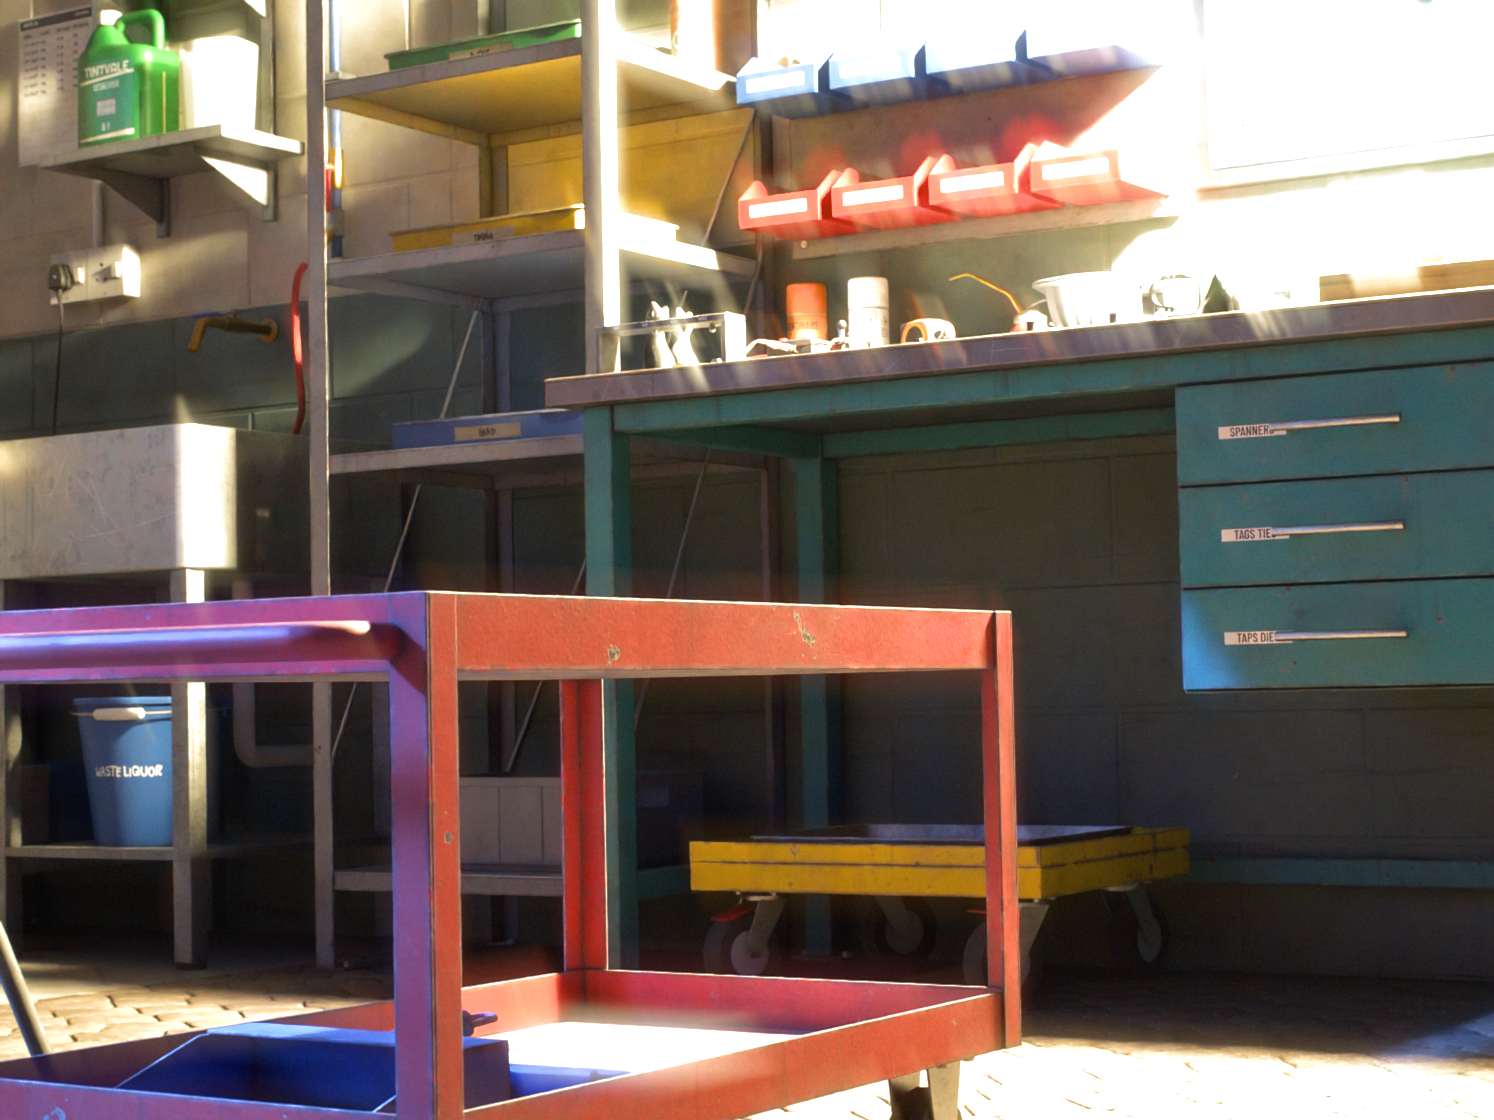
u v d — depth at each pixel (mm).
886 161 4449
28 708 5433
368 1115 1671
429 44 4997
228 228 5253
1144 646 4187
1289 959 4043
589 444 3955
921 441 4342
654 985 2500
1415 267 3300
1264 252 4101
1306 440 3363
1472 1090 2846
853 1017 2385
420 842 1652
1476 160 3928
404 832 1659
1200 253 4158
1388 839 3969
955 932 4347
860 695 4456
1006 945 2286
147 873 5313
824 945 4401
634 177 4736
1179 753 4149
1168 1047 3249
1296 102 4049
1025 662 4296
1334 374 3347
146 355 5361
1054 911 4254
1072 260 4275
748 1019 2443
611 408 3939
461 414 4926
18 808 4700
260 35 5225
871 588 4454
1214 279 3492
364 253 5064
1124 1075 3022
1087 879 3715
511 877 4211
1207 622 3426
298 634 1623
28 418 5536
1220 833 4109
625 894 3914
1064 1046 3279
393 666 1668
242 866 5178
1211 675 3421
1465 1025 3387
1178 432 3456
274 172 5186
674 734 4652
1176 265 4179
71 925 5398
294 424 4878
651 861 4370
